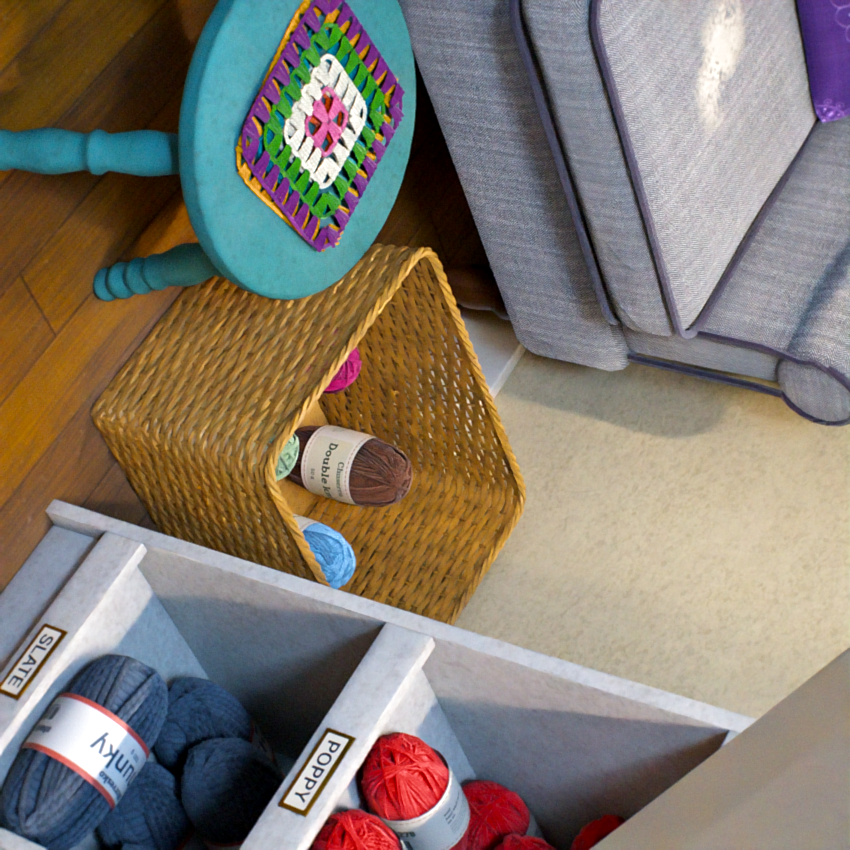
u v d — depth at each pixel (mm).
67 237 1764
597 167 1795
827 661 1893
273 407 1742
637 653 1965
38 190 1719
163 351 1860
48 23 1683
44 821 1643
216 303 1879
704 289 1942
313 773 1523
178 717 1805
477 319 2338
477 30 1780
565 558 2074
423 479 2157
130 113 1799
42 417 1786
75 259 1779
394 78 1655
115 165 1540
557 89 1741
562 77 1725
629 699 1492
